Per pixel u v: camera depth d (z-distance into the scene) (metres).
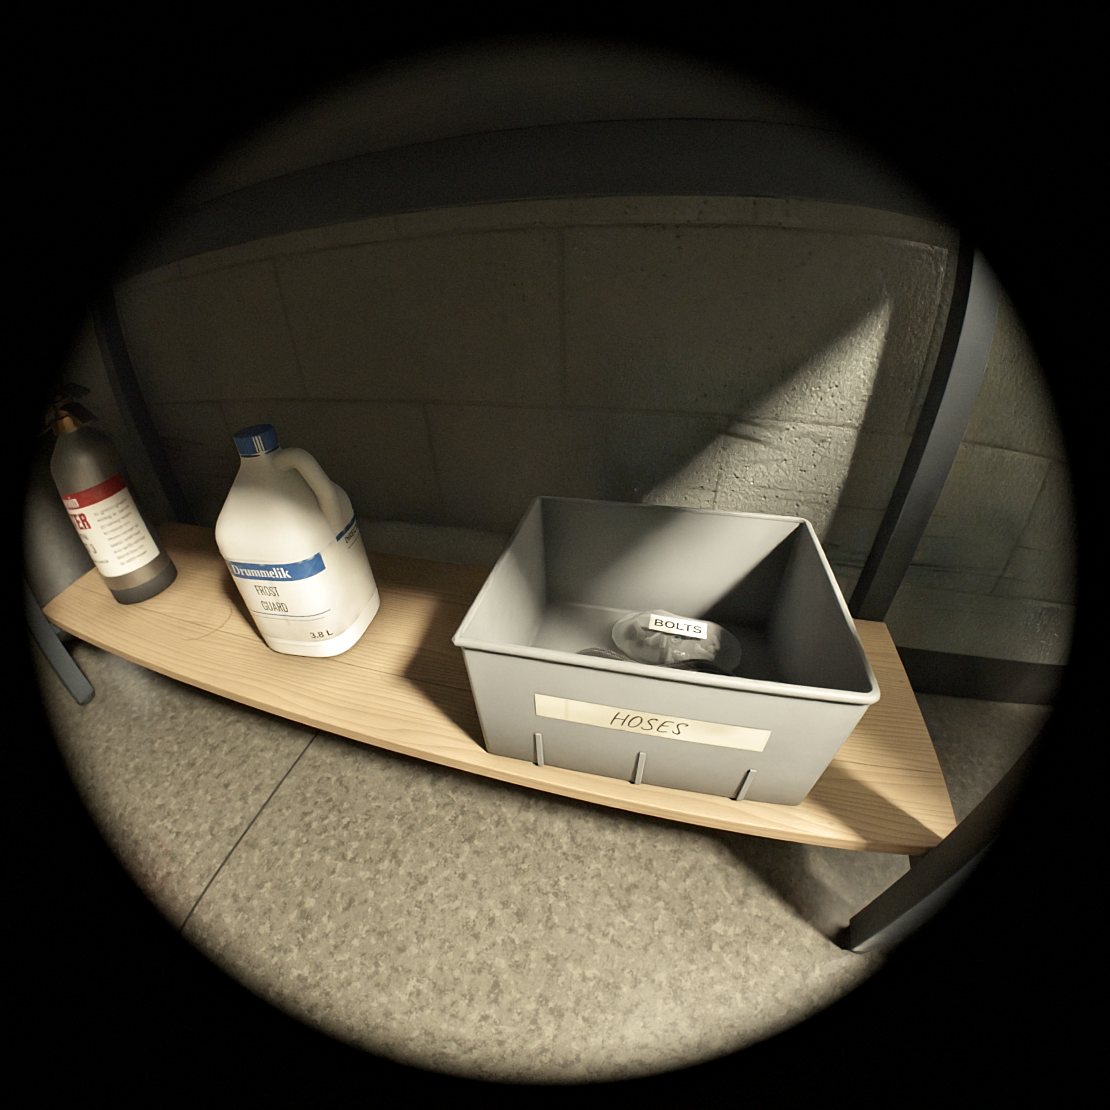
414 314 0.613
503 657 0.368
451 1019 0.408
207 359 0.744
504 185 0.449
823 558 0.444
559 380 0.615
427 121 0.368
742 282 0.493
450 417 0.687
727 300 0.507
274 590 0.517
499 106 0.343
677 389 0.580
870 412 0.528
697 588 0.590
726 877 0.524
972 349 0.405
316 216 0.511
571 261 0.528
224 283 0.653
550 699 0.385
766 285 0.487
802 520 0.507
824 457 0.574
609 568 0.605
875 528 0.605
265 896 0.506
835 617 0.391
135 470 0.972
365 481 0.801
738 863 0.537
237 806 0.606
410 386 0.676
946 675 0.695
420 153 0.447
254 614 0.552
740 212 0.453
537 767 0.453
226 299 0.669
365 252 0.580
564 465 0.682
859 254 0.442
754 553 0.545
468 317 0.597
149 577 0.684
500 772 0.452
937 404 0.450
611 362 0.583
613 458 0.655
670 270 0.506
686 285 0.511
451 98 0.312
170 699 0.767
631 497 0.682
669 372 0.571
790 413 0.557
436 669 0.564
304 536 0.492
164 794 0.611
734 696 0.333
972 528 0.562
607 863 0.548
